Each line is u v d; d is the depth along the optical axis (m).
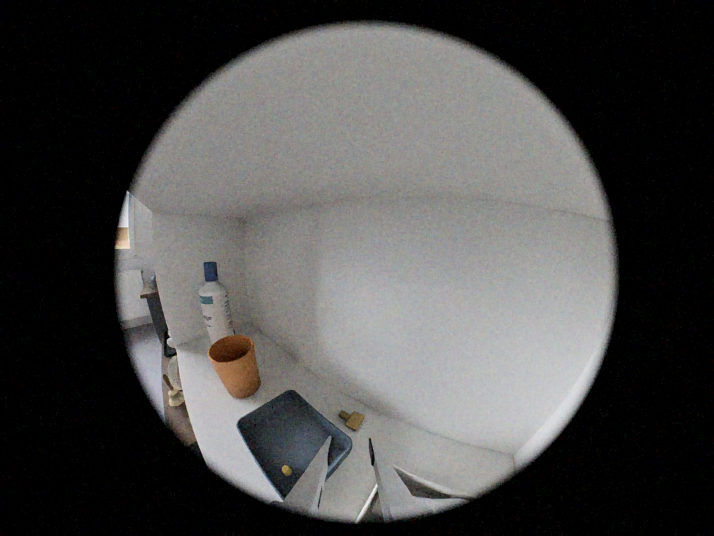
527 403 0.098
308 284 0.233
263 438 0.125
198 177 0.080
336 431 0.150
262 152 0.067
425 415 0.161
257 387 0.197
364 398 0.210
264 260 0.302
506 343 0.112
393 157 0.075
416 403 0.166
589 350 0.067
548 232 0.086
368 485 0.094
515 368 0.107
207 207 0.185
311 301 0.235
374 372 0.193
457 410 0.139
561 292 0.084
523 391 0.101
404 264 0.157
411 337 0.161
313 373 0.265
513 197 0.088
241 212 0.259
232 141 0.051
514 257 0.105
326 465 0.080
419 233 0.145
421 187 0.115
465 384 0.134
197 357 0.214
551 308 0.089
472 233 0.121
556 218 0.080
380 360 0.185
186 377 0.163
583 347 0.070
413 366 0.164
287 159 0.079
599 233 0.060
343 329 0.209
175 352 0.544
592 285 0.067
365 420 0.181
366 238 0.174
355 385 0.215
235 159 0.069
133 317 0.872
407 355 0.166
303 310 0.249
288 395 0.195
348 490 0.087
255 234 0.316
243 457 0.095
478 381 0.127
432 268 0.143
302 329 0.259
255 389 0.191
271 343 0.328
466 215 0.121
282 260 0.263
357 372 0.208
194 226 0.241
